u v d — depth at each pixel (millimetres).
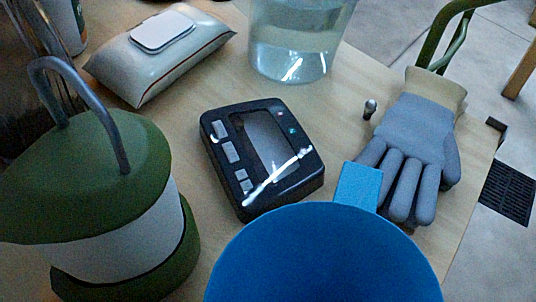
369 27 2334
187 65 399
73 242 145
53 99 146
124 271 175
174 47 384
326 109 450
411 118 441
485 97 2101
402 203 332
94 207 138
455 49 777
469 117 524
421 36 2447
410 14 2655
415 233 343
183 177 304
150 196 160
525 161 1746
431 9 2833
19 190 130
